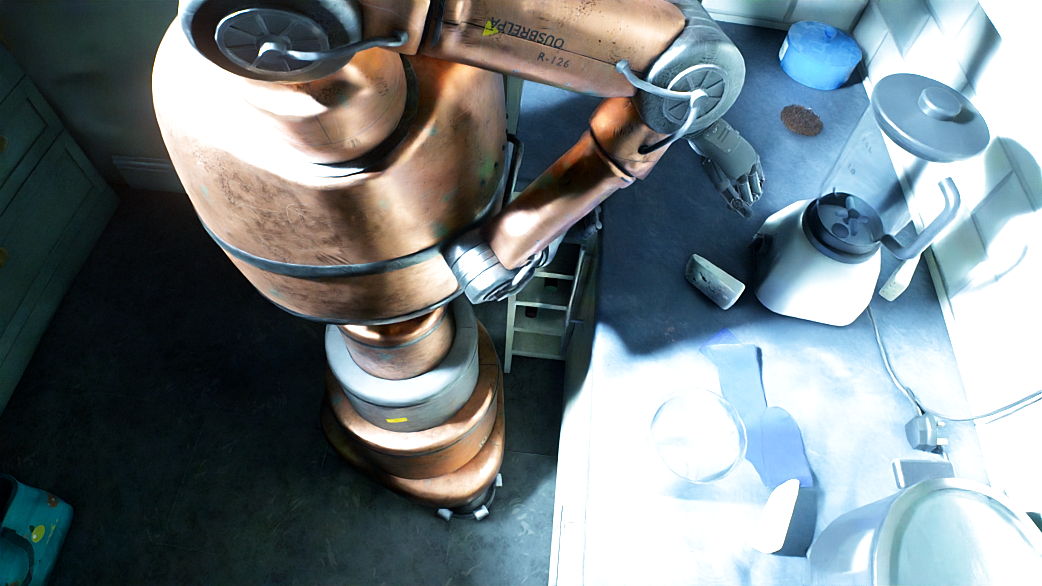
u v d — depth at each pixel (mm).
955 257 923
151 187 2142
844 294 840
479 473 1399
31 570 1324
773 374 861
